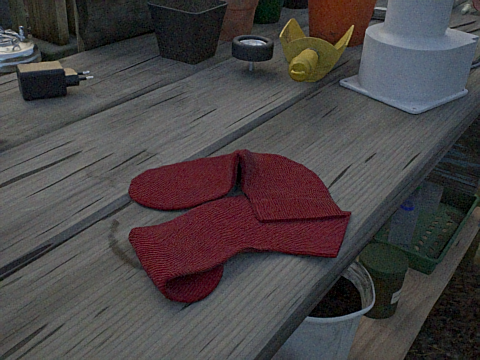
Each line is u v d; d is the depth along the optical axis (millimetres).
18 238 466
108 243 464
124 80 774
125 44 905
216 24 848
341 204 536
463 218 1595
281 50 924
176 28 820
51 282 421
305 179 564
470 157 1165
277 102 740
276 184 552
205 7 876
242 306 409
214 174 562
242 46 792
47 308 398
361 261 1202
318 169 591
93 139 620
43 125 646
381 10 1112
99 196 527
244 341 383
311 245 467
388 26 744
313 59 725
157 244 437
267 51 798
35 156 583
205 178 554
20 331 378
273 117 699
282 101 743
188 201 515
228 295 419
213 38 858
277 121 689
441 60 721
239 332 389
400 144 651
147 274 421
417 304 1286
